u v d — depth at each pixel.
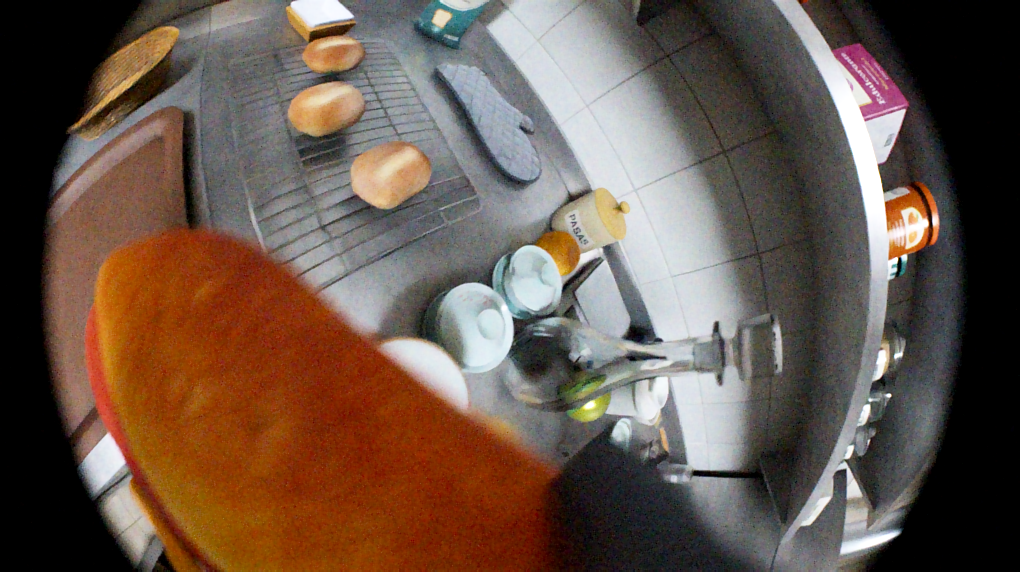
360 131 0.269
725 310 0.443
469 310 0.281
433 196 0.324
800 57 0.064
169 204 0.112
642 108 0.384
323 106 0.202
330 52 0.209
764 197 0.304
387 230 0.274
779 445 0.401
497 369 0.350
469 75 0.412
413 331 0.292
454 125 0.397
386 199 0.247
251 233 0.192
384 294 0.279
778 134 0.225
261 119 0.199
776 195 0.285
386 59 0.332
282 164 0.220
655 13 0.243
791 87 0.112
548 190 0.513
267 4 0.146
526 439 0.353
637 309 0.578
